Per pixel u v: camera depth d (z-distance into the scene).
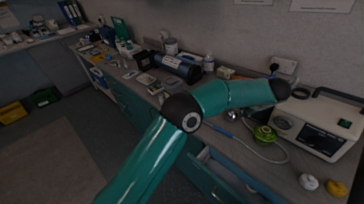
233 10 0.960
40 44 2.239
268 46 0.925
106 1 2.002
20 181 1.717
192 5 1.142
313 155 0.668
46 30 2.403
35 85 2.904
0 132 2.297
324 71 0.812
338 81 0.796
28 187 1.659
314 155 0.668
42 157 1.904
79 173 1.698
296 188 0.588
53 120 2.359
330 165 0.634
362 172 0.918
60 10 2.727
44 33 2.271
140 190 0.298
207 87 0.335
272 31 0.874
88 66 2.747
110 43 2.097
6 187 1.688
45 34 2.391
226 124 0.826
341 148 0.570
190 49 1.375
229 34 1.052
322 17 0.720
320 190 0.577
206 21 1.124
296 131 0.658
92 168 1.720
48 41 2.265
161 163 0.301
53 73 2.464
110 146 1.899
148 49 1.667
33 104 2.708
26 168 1.823
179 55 1.345
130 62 1.492
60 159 1.853
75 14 2.602
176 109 0.299
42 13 2.602
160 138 0.299
